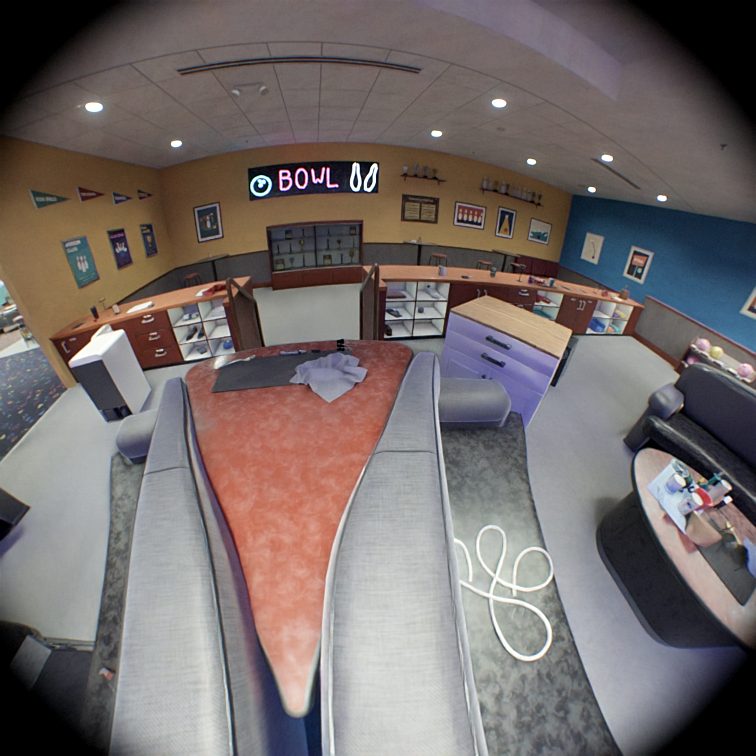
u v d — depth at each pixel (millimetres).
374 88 1834
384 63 1345
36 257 1371
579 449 1651
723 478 810
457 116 2405
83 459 1313
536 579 655
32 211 1198
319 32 927
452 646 257
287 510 572
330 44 1070
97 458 1355
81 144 1398
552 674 391
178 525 375
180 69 987
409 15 776
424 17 781
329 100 2112
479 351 1605
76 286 2026
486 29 799
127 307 2175
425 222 5552
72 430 1521
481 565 726
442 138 3486
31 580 576
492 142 3185
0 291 4774
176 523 377
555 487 1409
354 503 478
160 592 266
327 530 539
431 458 570
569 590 873
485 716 336
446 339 1760
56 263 1650
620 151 1851
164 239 4147
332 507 589
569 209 5618
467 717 172
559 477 1469
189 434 659
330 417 837
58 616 519
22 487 957
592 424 1866
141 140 1932
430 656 242
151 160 2743
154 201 3484
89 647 391
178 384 880
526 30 771
